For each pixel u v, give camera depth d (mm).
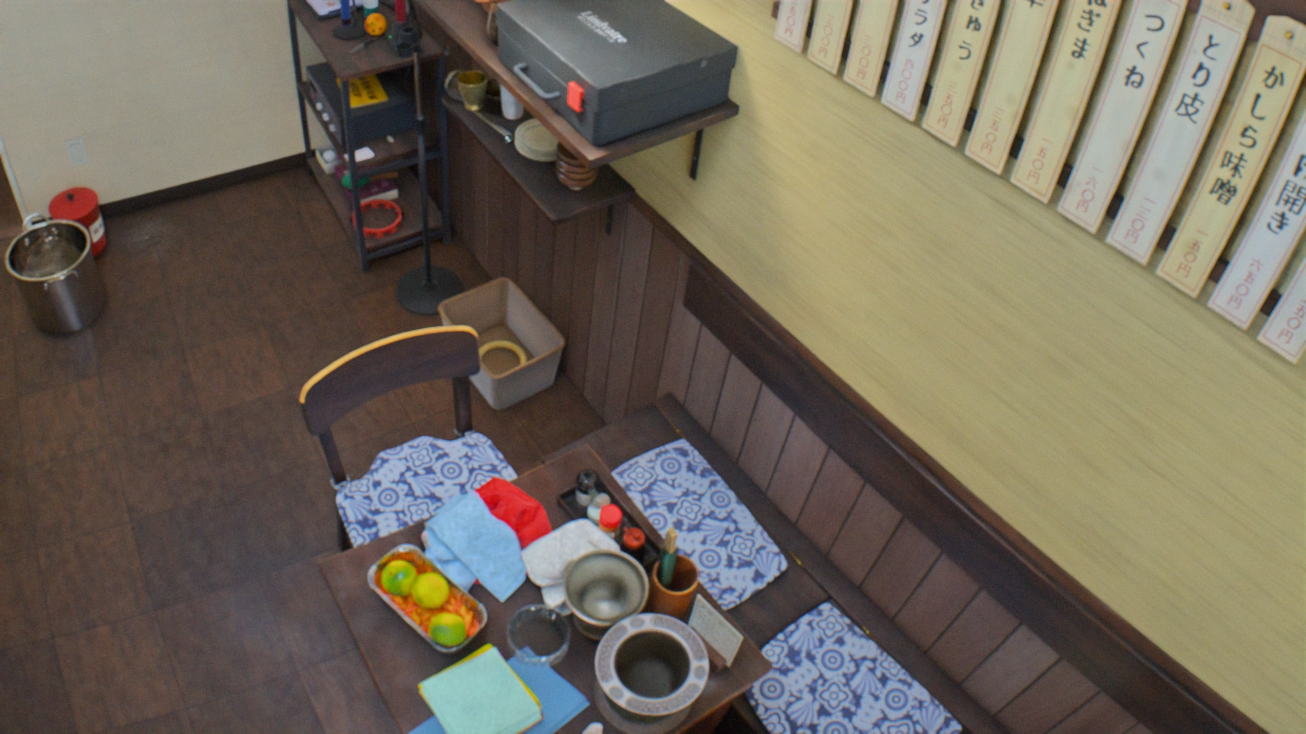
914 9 1174
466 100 2260
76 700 1411
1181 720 778
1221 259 810
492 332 2732
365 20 2973
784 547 1609
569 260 2391
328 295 2851
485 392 2445
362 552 1333
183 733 1405
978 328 1177
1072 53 959
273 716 1493
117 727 1375
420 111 2568
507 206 2709
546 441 2338
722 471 1804
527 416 2423
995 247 1133
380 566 1264
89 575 1748
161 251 2971
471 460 1765
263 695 1540
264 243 3072
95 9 2797
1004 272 1123
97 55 2861
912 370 1311
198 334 2617
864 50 1273
